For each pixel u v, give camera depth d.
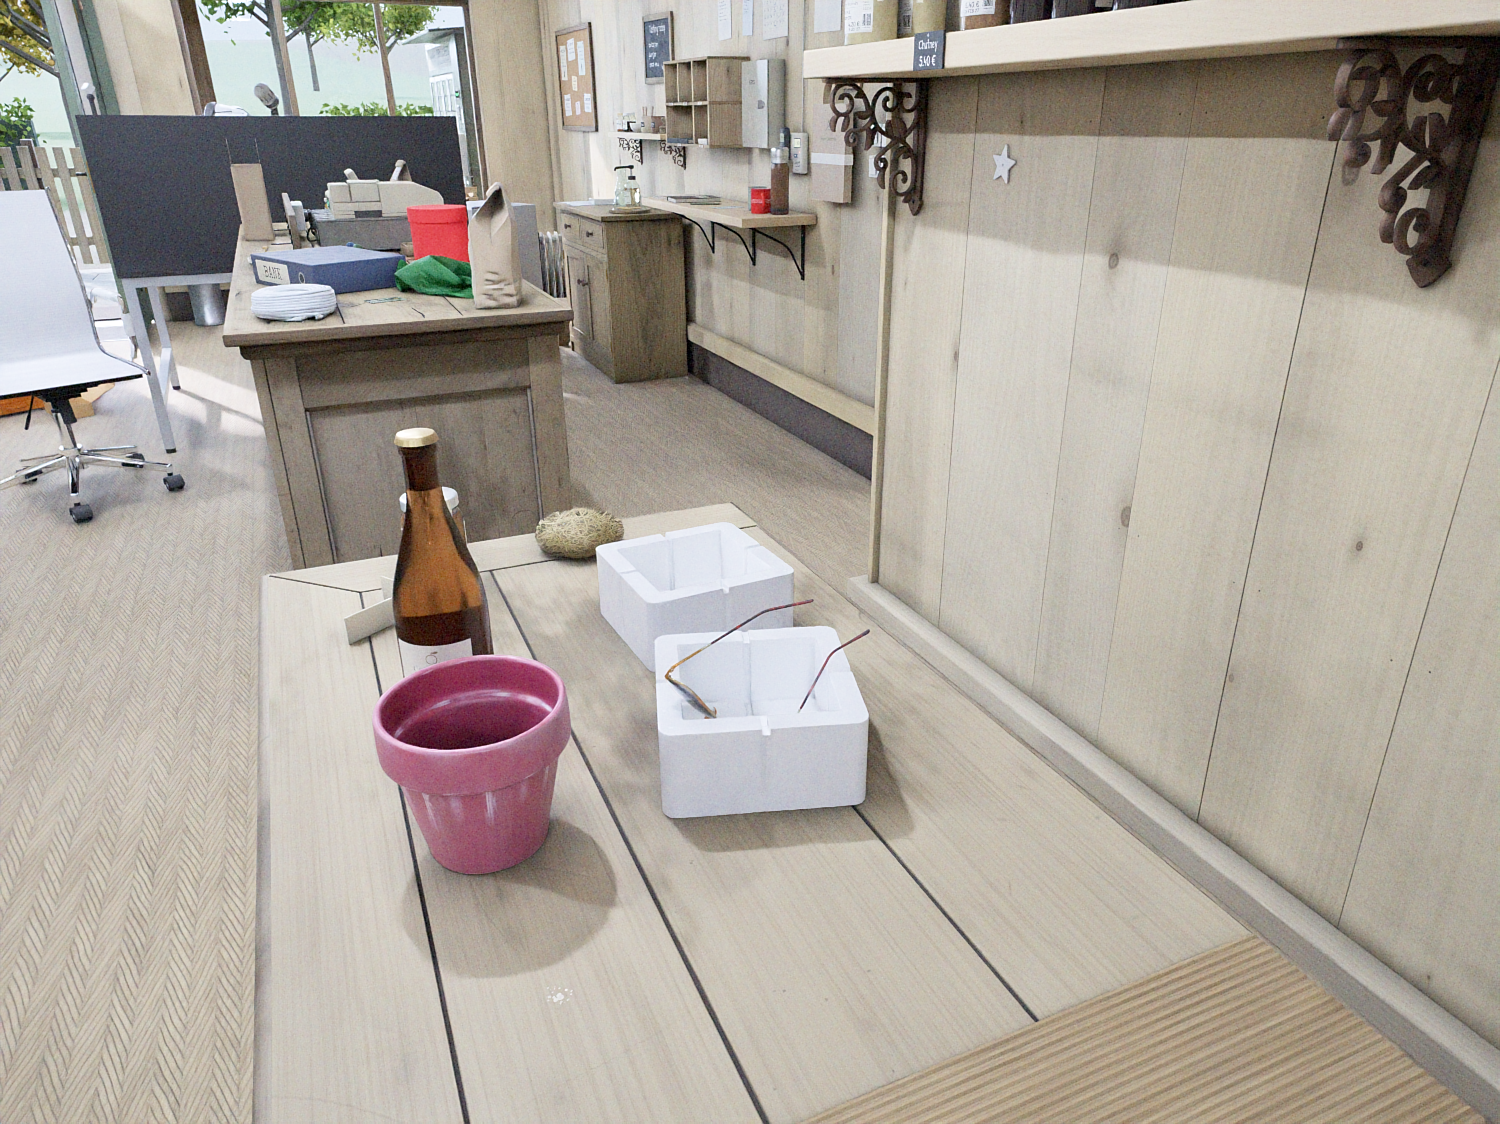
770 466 4.204
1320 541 1.353
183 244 4.158
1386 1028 1.326
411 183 3.296
